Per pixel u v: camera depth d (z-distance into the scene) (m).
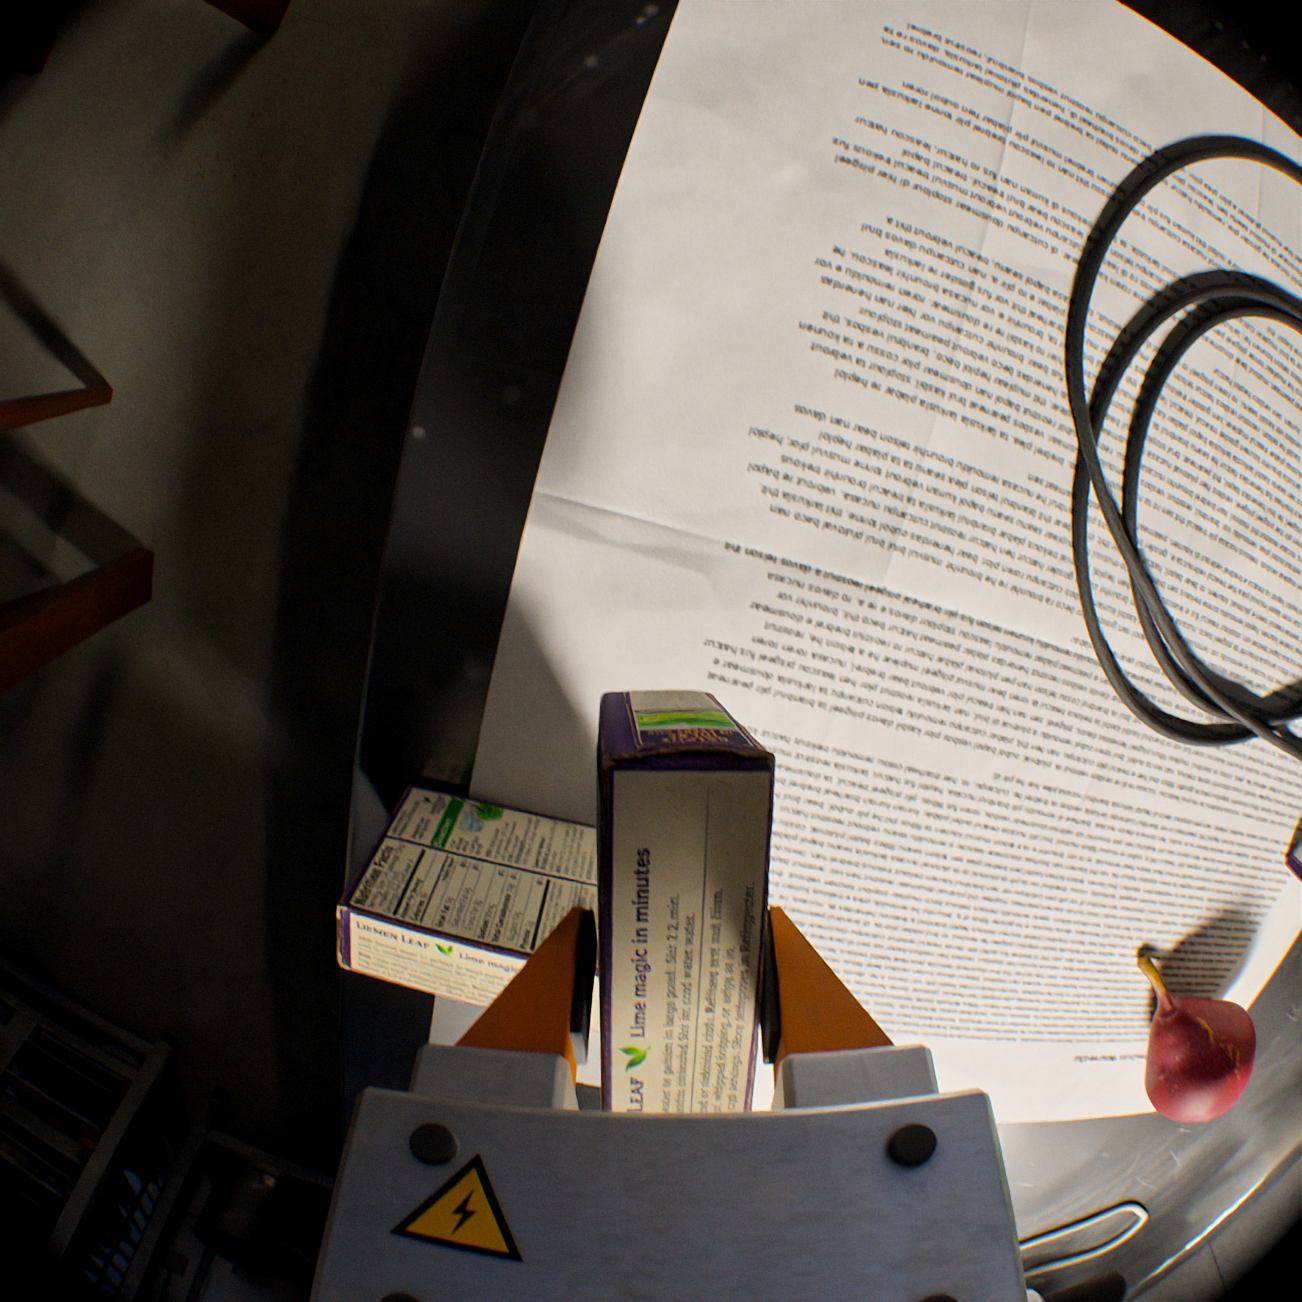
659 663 0.256
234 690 1.242
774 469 0.234
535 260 0.215
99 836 1.379
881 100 0.192
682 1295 0.065
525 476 0.238
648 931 0.122
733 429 0.230
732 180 0.204
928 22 0.179
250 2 0.736
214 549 1.158
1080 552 0.234
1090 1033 0.317
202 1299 1.328
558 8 0.184
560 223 0.211
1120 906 0.288
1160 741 0.261
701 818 0.121
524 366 0.227
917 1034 0.313
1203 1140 0.374
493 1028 0.118
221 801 1.322
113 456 1.104
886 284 0.213
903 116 0.193
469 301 0.220
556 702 0.262
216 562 1.165
